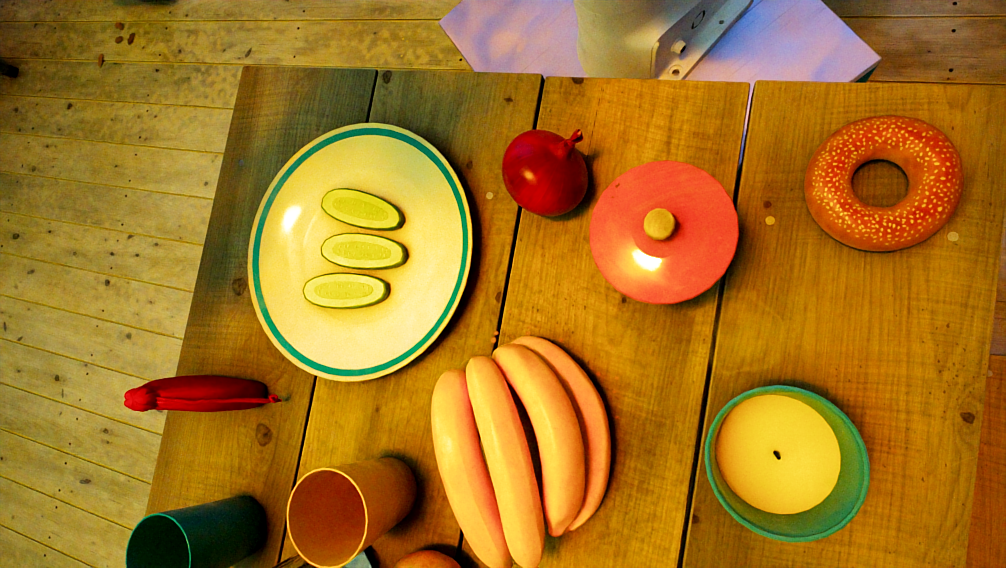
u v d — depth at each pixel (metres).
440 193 0.538
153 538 0.516
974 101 0.422
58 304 1.776
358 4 1.553
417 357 0.540
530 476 0.414
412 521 0.520
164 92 1.745
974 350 0.403
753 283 0.455
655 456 0.462
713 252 0.381
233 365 0.606
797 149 0.457
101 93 1.835
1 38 2.039
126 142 1.771
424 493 0.520
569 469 0.418
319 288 0.566
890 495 0.408
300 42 1.601
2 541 1.724
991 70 1.066
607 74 0.695
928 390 0.409
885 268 0.427
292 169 0.590
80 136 1.841
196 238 1.631
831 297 0.436
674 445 0.458
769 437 0.396
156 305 1.648
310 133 0.613
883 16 1.138
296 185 0.591
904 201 0.406
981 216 0.412
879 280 0.427
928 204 0.394
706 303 0.464
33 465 1.723
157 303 1.647
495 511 0.433
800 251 0.447
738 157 0.471
